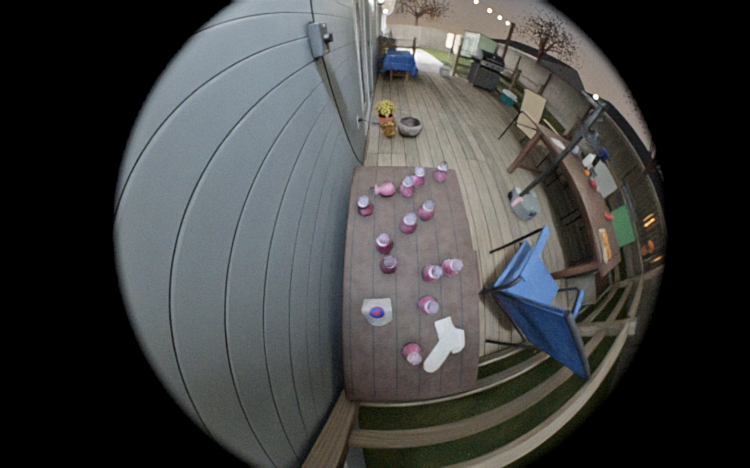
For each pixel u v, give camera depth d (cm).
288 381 22.8
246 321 18.0
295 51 20.4
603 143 137.5
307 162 43.9
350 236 67.1
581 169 75.9
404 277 61.1
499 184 150.7
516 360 83.6
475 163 160.6
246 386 11.0
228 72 7.8
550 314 26.7
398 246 65.8
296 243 39.7
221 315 13.0
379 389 43.1
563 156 66.7
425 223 69.8
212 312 11.4
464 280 60.6
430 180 78.9
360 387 43.2
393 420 67.5
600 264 43.0
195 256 10.4
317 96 41.5
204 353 6.9
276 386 18.2
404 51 235.0
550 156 173.1
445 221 70.4
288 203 35.6
